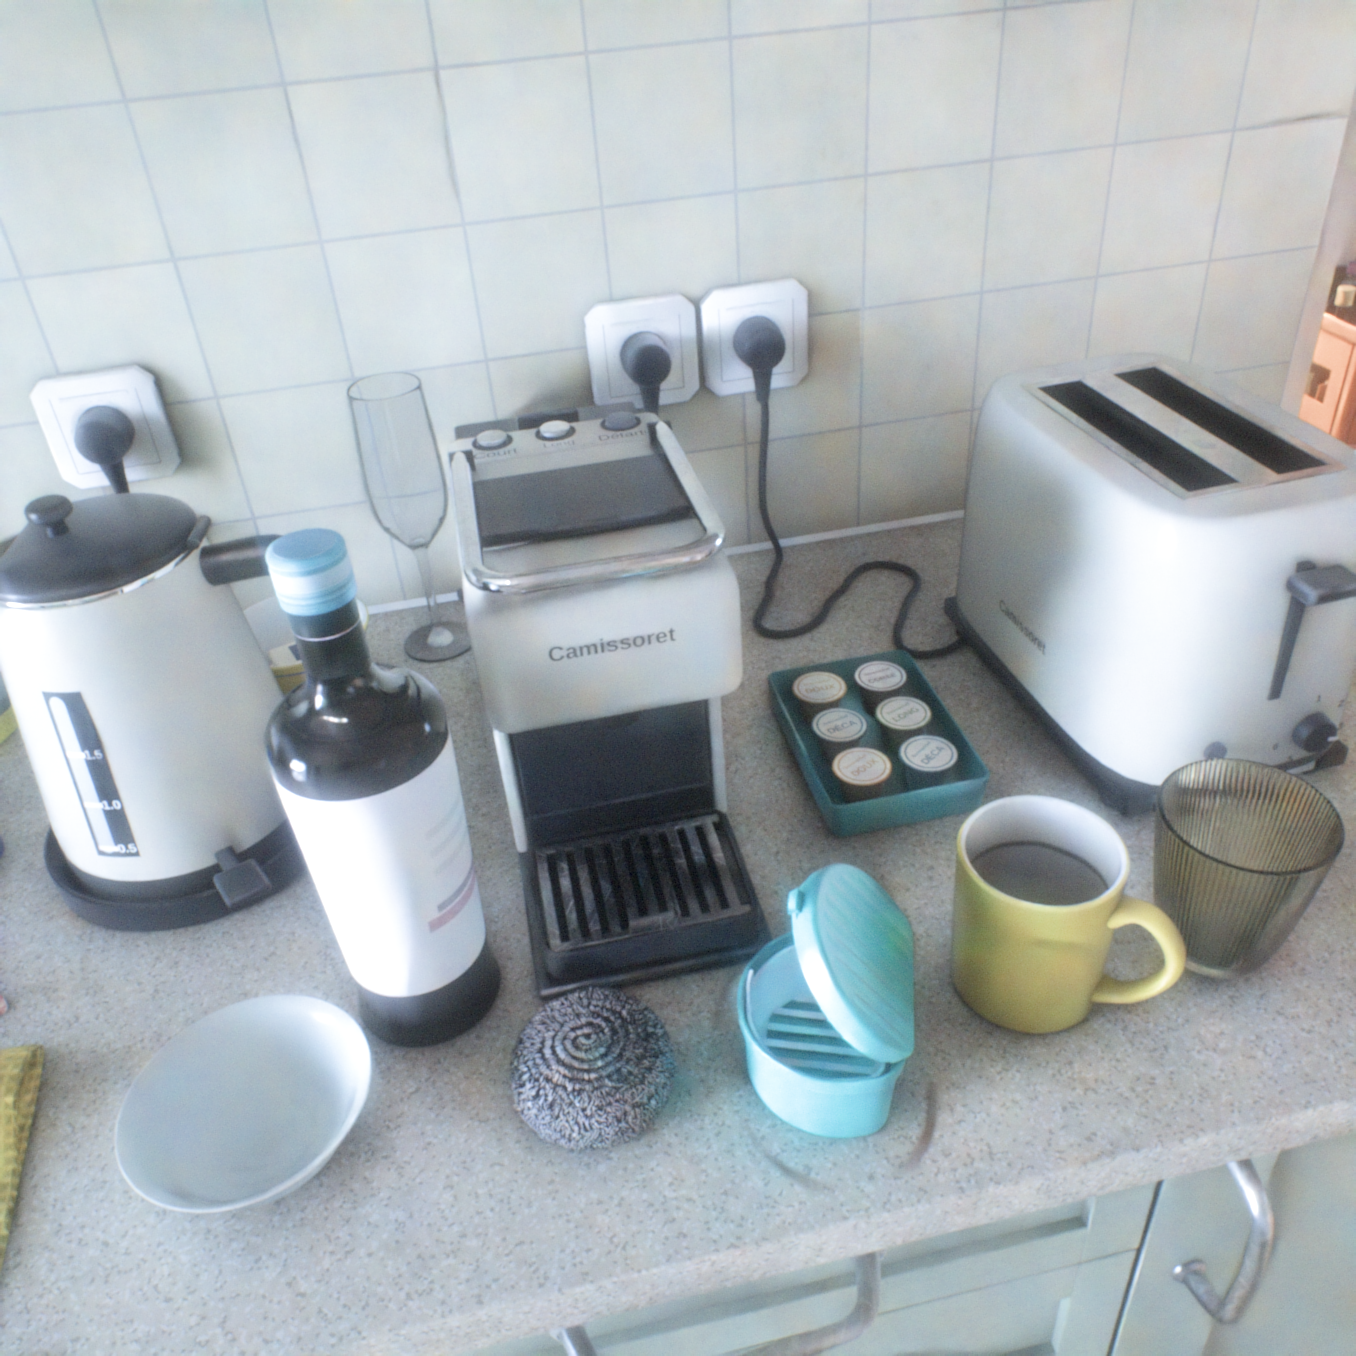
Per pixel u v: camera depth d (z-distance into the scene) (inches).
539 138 32.06
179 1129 22.11
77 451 33.76
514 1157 22.14
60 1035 25.26
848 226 35.15
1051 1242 25.90
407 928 22.31
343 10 29.50
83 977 26.58
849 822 28.19
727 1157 21.84
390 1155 22.35
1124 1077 22.65
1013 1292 26.85
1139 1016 23.78
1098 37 33.62
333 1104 22.52
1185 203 36.95
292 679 32.99
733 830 29.10
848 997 19.95
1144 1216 26.11
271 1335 19.73
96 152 30.10
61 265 31.37
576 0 30.43
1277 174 37.05
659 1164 21.82
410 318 34.01
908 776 29.27
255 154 30.87
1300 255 38.78
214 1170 21.69
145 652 24.85
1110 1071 22.78
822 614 36.50
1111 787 28.35
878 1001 20.58
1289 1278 30.25
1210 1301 26.92
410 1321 19.76
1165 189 36.56
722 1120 22.48
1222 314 39.40
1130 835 28.02
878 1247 21.34
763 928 25.67
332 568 18.99
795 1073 21.02
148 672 25.03
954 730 30.11
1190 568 24.65
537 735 26.25
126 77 29.34
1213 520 24.36
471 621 21.51
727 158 33.36
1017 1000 22.99
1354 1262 30.53
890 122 33.74
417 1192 21.68
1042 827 24.18
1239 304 39.32
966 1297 26.51
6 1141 22.72
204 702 26.09
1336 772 29.34
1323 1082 22.28
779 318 35.88
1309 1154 26.76
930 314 37.25
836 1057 23.32
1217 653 25.56
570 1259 20.45
